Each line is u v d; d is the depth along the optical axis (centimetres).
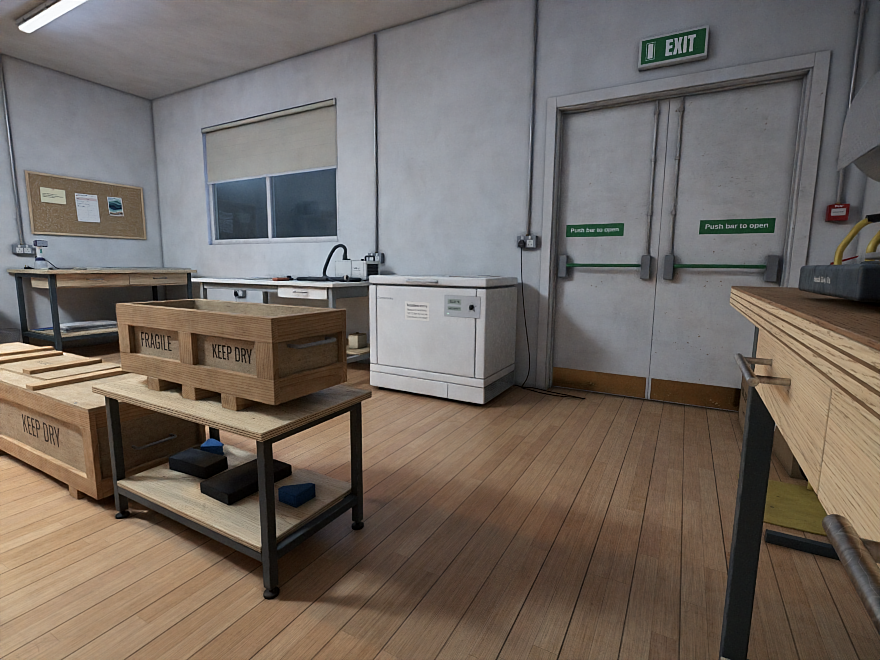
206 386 136.2
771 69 252.0
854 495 31.1
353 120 397.4
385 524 160.4
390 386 326.5
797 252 255.9
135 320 151.6
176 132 521.5
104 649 107.0
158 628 113.4
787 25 247.6
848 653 108.0
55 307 404.0
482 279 281.0
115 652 106.2
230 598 124.0
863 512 29.5
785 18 247.7
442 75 351.2
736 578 82.9
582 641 110.9
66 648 107.1
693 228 289.1
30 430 194.6
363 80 387.4
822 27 240.7
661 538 153.7
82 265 489.1
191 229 528.8
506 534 155.2
